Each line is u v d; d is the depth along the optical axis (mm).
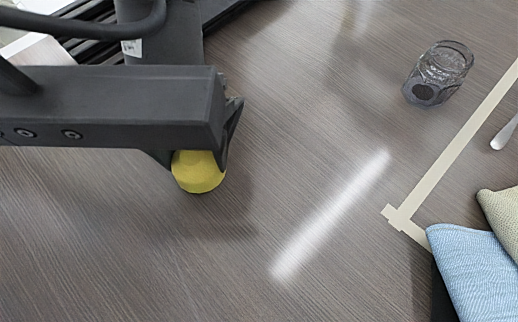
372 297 241
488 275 211
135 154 309
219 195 285
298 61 362
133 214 279
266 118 325
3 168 306
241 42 379
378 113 323
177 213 278
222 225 272
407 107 326
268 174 294
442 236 233
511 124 305
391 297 241
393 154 300
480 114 319
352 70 353
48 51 382
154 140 117
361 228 267
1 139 124
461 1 403
